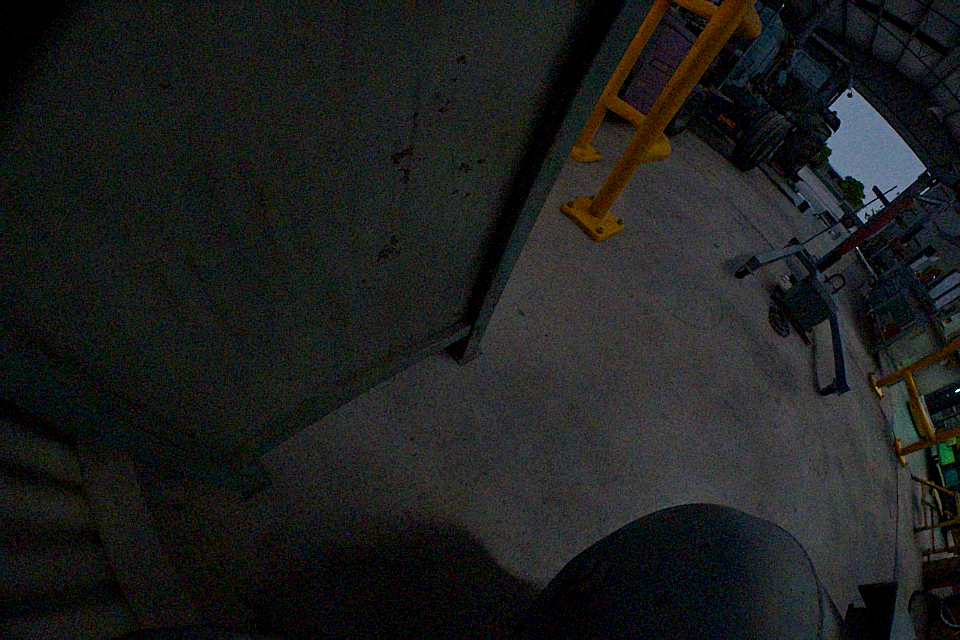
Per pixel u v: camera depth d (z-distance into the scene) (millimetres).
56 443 160
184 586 216
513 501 726
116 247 114
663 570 283
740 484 1014
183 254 166
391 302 456
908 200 1298
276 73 122
